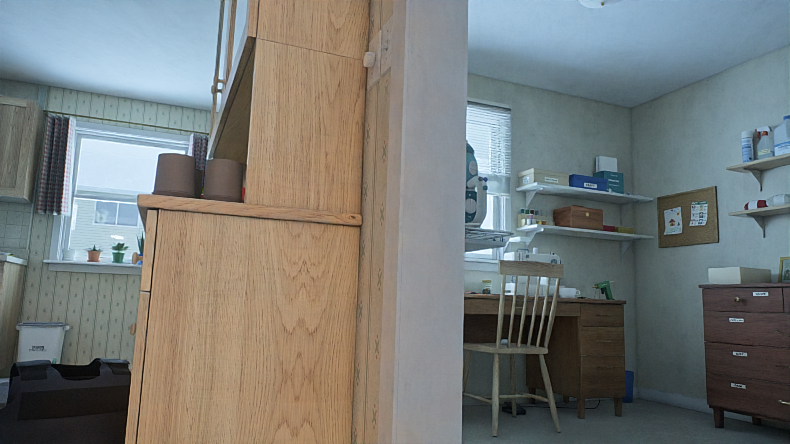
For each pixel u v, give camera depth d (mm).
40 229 4463
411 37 1055
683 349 4002
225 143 1993
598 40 3518
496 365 2994
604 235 4173
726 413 3654
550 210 4218
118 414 1757
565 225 4069
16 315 4276
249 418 1085
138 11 3351
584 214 4071
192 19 3425
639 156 4534
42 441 1613
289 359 1128
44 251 4456
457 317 1023
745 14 3156
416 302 995
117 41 3758
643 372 4313
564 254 4221
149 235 1056
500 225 4067
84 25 3549
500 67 3963
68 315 4469
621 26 3335
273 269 1137
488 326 3855
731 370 3203
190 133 4927
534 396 3201
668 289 4164
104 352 4536
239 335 1096
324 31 1242
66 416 1640
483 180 1471
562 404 3924
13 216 4399
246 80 1411
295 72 1204
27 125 4235
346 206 1214
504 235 1491
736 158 3749
